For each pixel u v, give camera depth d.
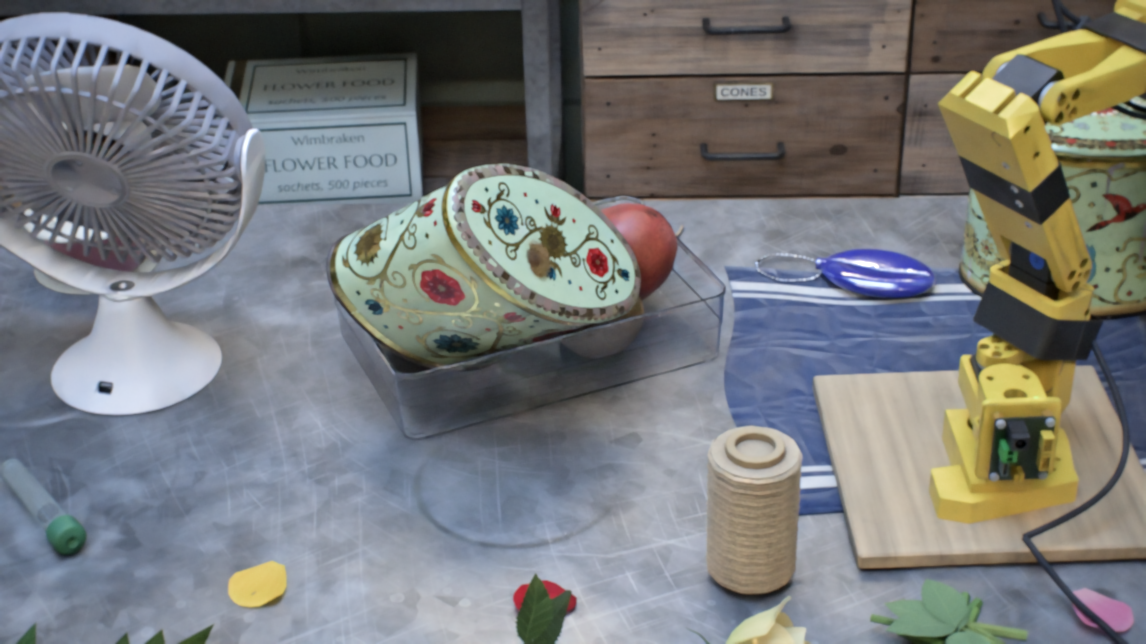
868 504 1.054
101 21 1.064
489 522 1.068
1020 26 2.520
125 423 1.162
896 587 1.011
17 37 1.062
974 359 1.063
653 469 1.107
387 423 1.155
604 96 2.592
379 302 1.105
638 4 2.515
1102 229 1.197
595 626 0.990
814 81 2.572
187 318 1.266
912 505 1.052
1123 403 1.151
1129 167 1.173
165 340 1.192
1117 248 1.205
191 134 1.144
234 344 1.237
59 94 1.057
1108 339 1.214
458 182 1.043
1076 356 1.053
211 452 1.133
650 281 1.215
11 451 1.139
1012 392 1.022
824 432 1.127
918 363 1.196
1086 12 2.507
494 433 1.143
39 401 1.185
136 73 1.080
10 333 1.256
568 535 1.056
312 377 1.201
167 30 3.092
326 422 1.157
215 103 1.087
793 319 1.244
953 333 1.225
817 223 1.358
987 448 1.014
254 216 1.388
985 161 0.976
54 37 1.057
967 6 2.506
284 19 3.077
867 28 2.527
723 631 0.984
